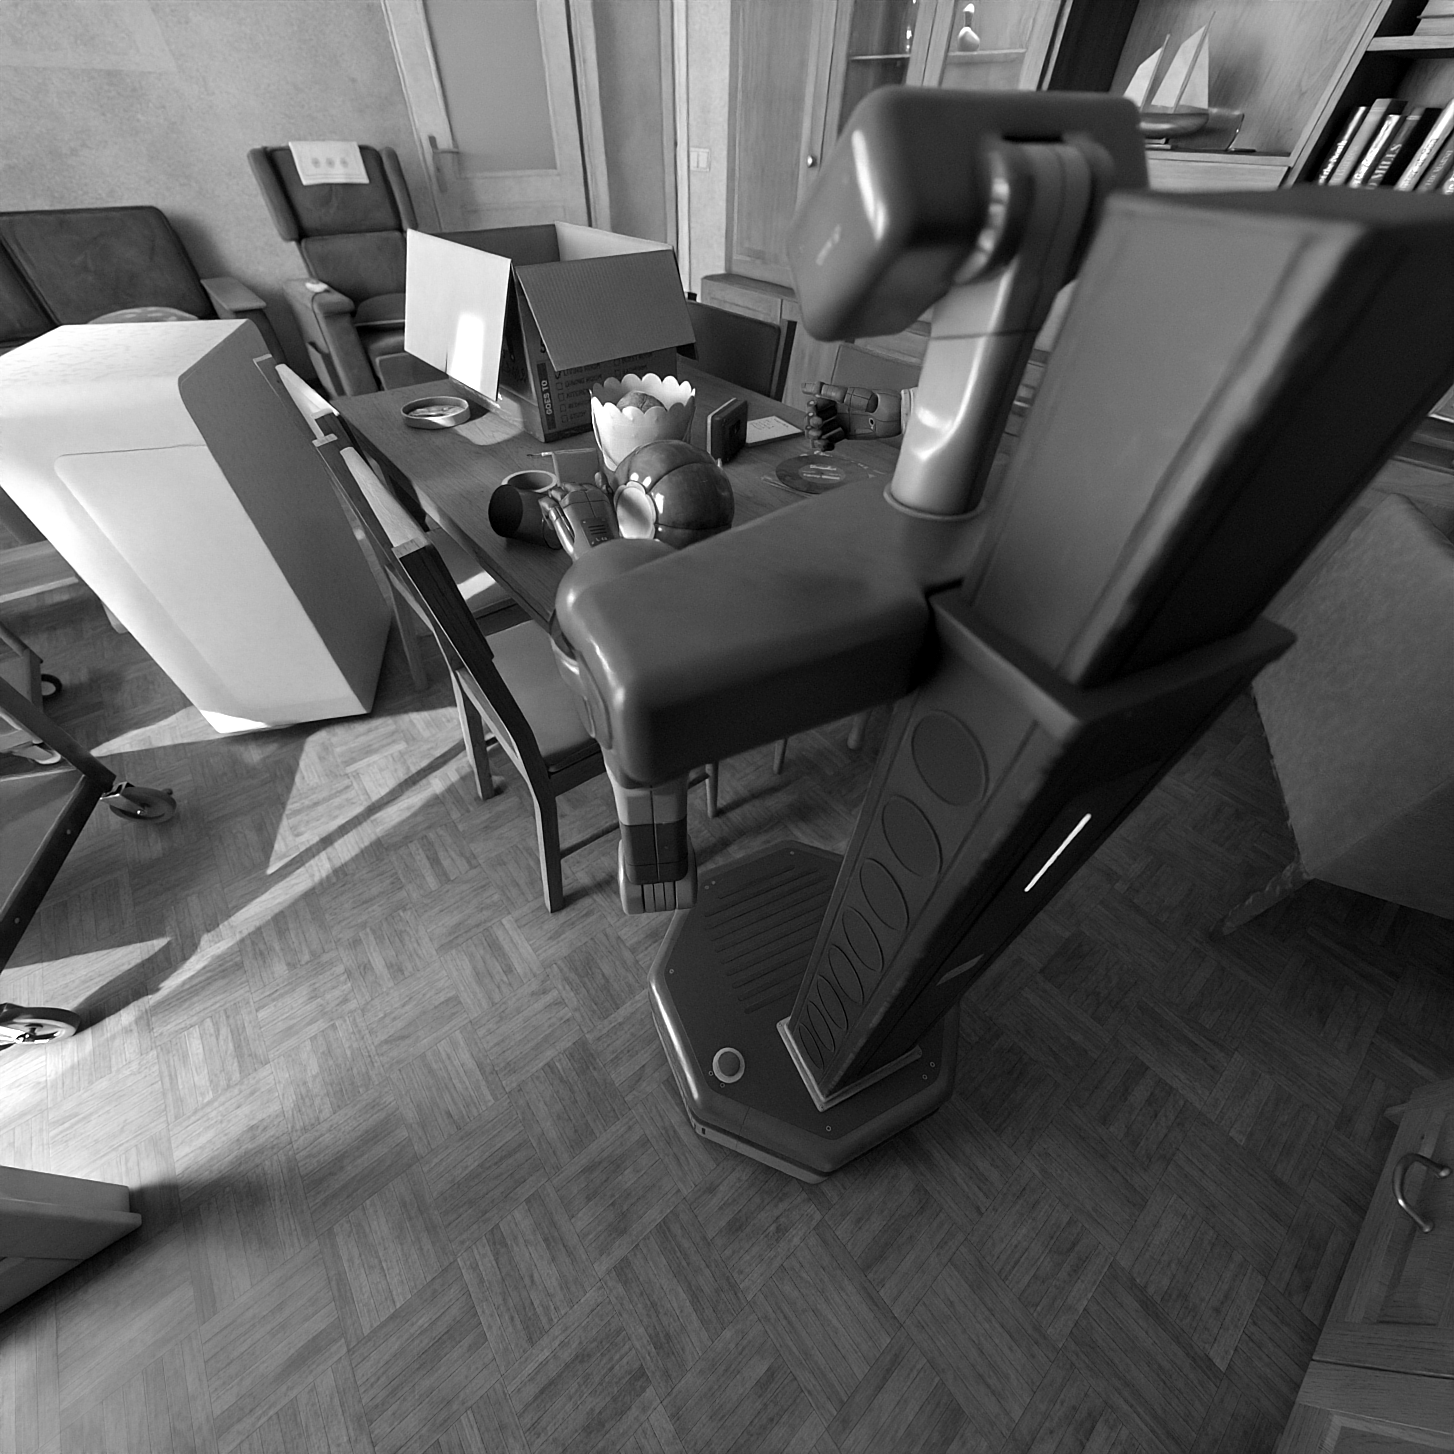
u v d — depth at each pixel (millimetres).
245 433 1279
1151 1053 1126
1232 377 196
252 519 1249
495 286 1037
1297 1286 904
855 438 929
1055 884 496
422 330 1255
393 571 1484
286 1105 1048
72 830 1234
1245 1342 862
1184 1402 820
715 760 335
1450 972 1242
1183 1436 799
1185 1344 859
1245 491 221
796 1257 918
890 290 314
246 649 1447
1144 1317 878
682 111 2989
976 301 319
